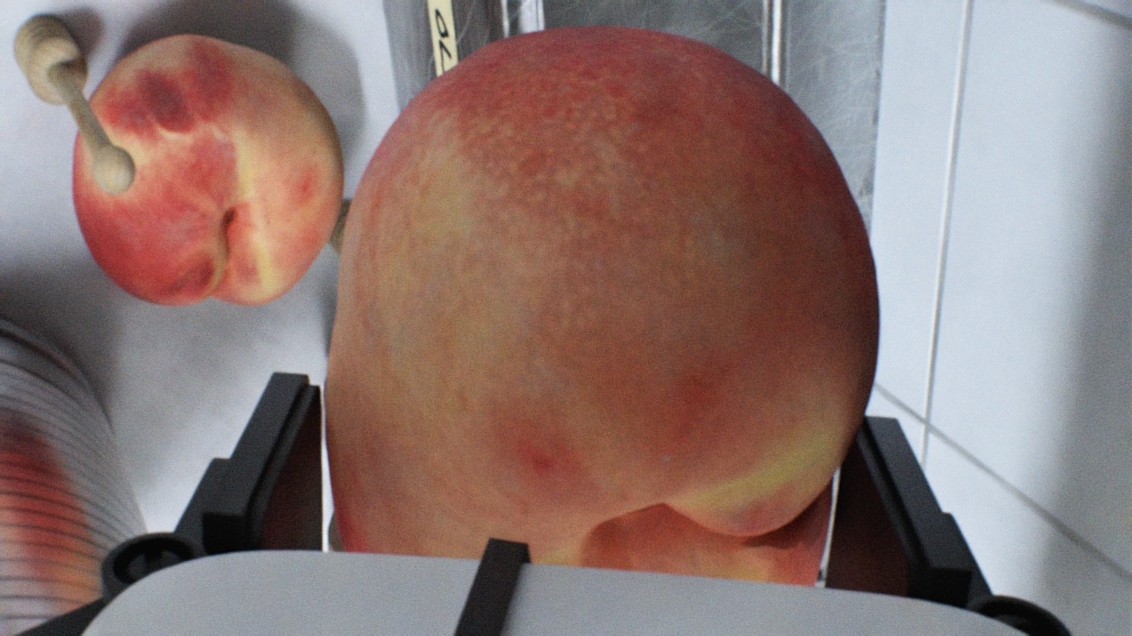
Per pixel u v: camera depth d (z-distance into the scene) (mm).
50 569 339
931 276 569
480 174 148
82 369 490
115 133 401
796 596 118
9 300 463
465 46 439
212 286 426
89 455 409
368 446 165
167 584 115
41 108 443
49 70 413
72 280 474
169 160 398
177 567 117
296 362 545
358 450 168
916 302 584
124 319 492
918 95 541
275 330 532
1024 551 573
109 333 490
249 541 150
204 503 165
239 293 438
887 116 562
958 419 584
